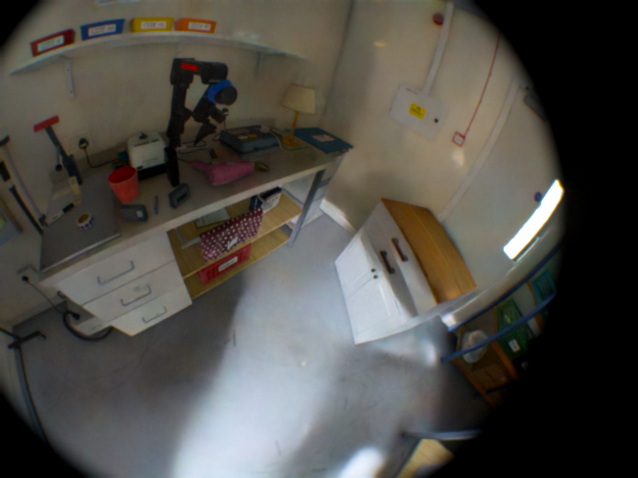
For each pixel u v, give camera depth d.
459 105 0.681
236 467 0.453
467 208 0.894
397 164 1.300
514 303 0.493
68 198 0.509
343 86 1.360
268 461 0.499
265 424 0.691
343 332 1.174
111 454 0.300
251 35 0.615
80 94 0.463
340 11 0.850
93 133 0.617
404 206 1.083
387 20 0.723
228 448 0.550
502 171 0.560
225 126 1.073
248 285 1.379
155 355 0.894
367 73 1.133
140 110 0.716
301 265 1.576
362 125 1.408
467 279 0.669
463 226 0.954
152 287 0.717
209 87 0.489
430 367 0.884
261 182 0.760
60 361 0.601
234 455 0.517
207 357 0.962
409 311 0.729
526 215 0.427
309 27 0.878
